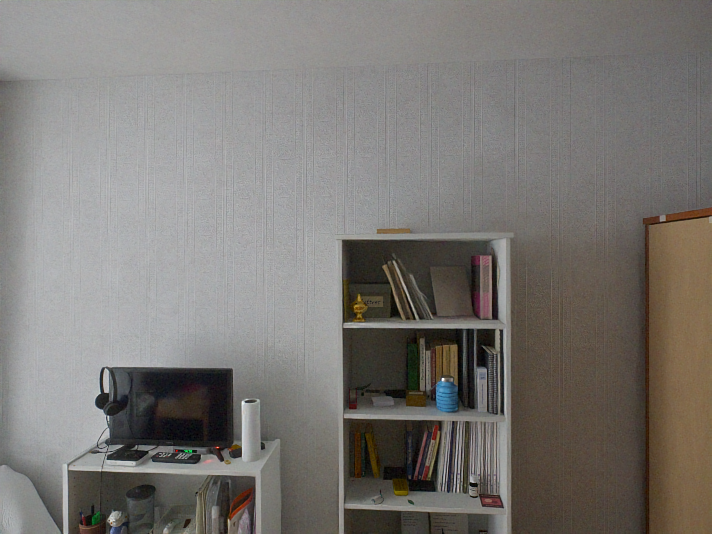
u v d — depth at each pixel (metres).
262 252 1.945
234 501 1.766
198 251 1.969
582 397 1.841
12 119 2.035
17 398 2.047
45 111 2.021
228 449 1.817
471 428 1.639
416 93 1.884
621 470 1.831
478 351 1.846
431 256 1.858
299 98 1.925
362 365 1.886
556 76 1.836
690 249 1.495
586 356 1.838
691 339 1.493
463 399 1.637
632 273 1.820
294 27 1.583
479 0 1.425
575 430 1.844
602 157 1.825
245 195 1.949
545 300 1.849
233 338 1.960
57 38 1.649
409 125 1.887
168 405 1.768
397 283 1.656
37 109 2.024
